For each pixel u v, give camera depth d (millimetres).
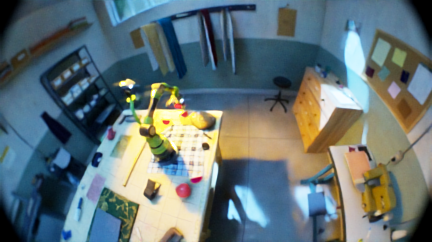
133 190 666
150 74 2642
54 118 1105
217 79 2521
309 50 1670
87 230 415
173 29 1749
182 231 497
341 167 654
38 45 505
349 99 903
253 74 2294
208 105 2505
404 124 286
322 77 1224
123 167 791
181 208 588
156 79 2732
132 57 2329
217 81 2557
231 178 1495
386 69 425
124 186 675
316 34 1427
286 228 958
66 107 1126
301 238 826
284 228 965
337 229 727
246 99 2490
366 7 393
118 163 817
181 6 1529
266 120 2058
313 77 1277
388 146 446
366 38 573
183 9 1567
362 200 400
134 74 2685
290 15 1338
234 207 1243
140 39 1981
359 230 298
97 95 1853
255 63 2120
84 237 369
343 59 1042
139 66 2500
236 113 2259
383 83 494
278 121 2007
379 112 579
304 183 1236
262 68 2163
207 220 957
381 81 515
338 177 617
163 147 708
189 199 622
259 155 1655
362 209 383
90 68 1755
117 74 2516
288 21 1418
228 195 1352
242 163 1615
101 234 407
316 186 1188
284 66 2027
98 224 450
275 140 1773
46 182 788
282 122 1980
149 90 3023
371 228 250
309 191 1175
